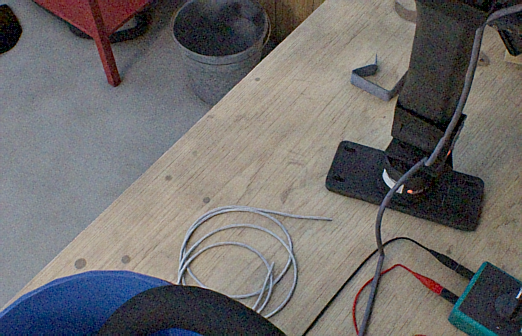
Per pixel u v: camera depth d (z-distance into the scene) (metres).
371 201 0.821
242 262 0.784
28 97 2.093
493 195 0.834
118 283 0.566
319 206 0.826
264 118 0.904
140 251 0.792
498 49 0.974
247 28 2.061
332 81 0.941
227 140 0.883
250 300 0.757
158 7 2.319
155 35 2.243
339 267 0.780
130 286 0.568
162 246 0.796
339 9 1.022
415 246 0.795
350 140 0.883
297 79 0.943
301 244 0.797
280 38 2.201
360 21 1.008
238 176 0.851
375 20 1.009
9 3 2.332
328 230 0.807
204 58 1.845
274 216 0.818
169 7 2.319
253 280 0.771
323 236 0.803
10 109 2.066
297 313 0.748
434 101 0.668
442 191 0.822
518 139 0.883
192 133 0.890
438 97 0.660
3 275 1.752
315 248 0.794
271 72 0.950
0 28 2.236
